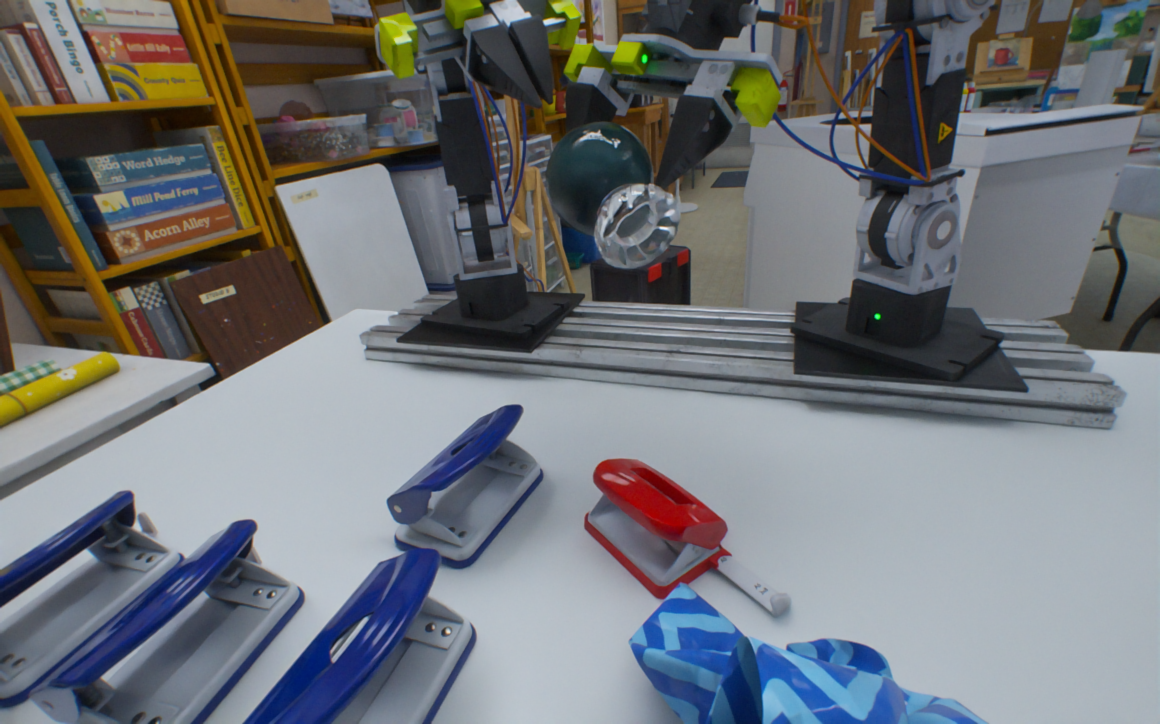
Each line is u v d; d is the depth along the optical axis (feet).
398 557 1.163
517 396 2.180
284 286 4.805
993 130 3.697
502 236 2.277
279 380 2.506
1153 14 19.824
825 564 1.314
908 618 1.169
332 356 2.701
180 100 3.944
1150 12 19.525
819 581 1.273
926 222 1.684
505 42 1.254
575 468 1.732
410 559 1.109
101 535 1.492
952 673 1.057
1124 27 13.820
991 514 1.410
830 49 23.435
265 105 5.624
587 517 1.495
